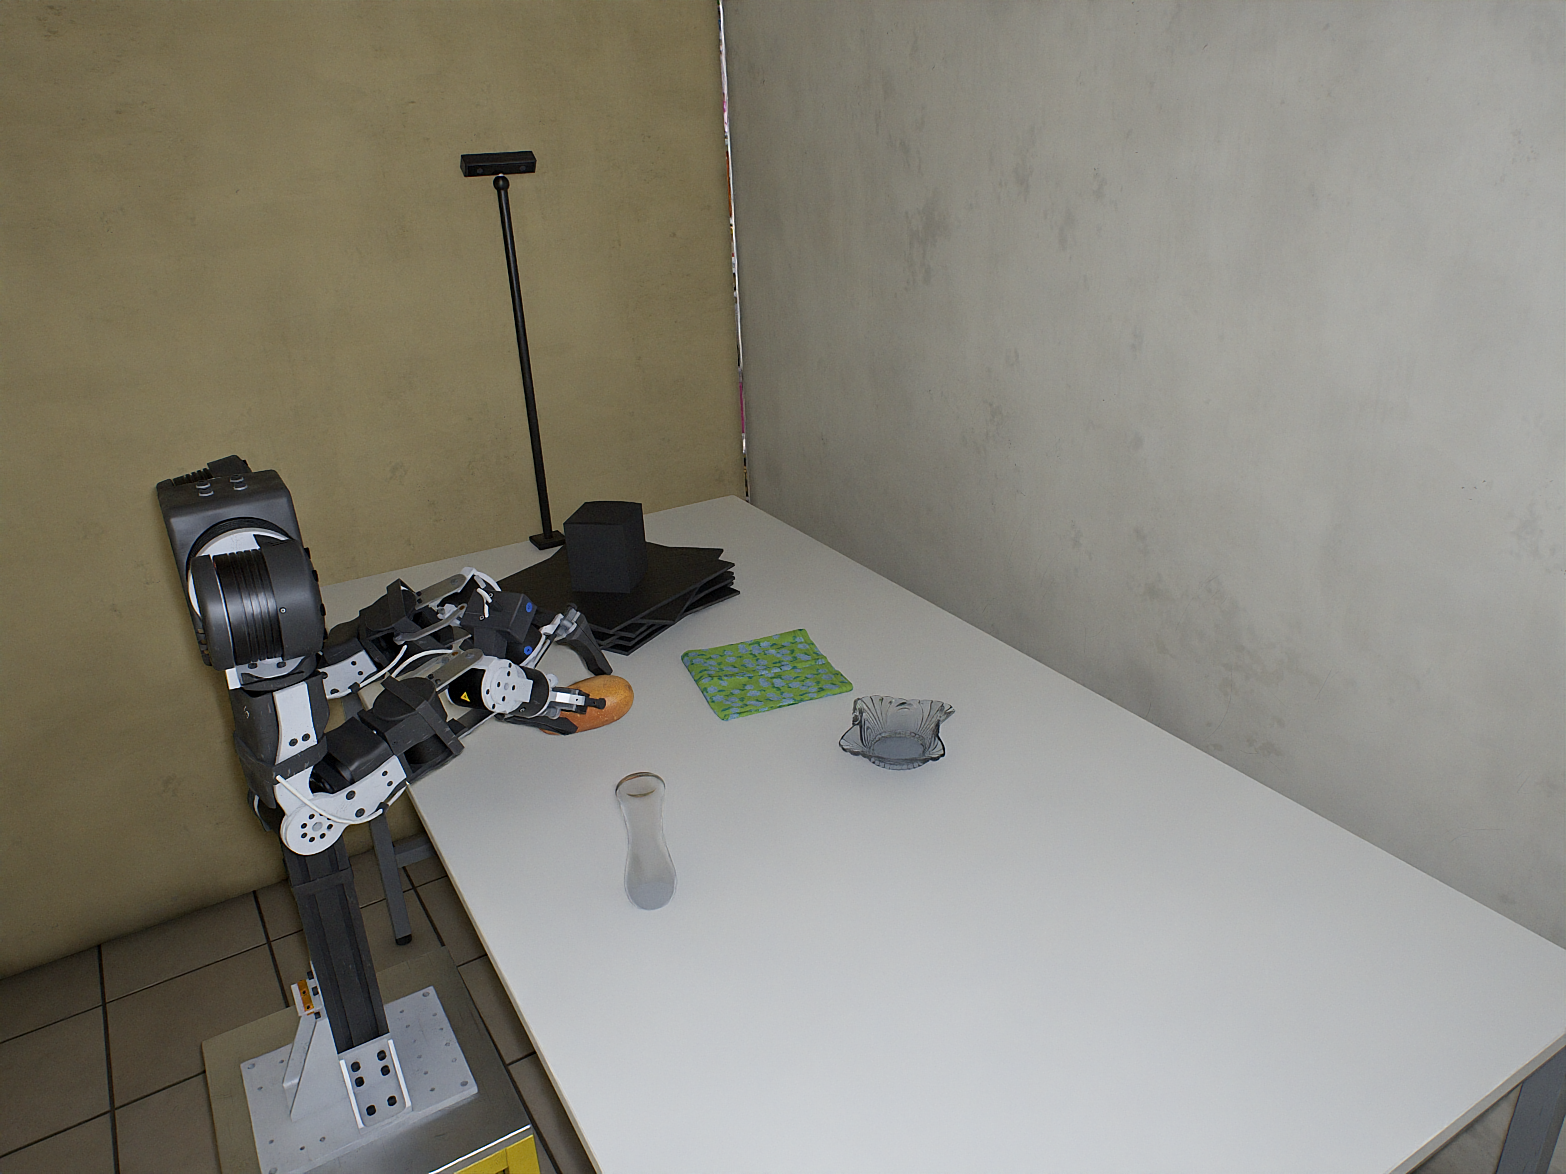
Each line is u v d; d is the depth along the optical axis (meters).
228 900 2.423
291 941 2.292
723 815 1.298
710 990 1.040
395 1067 1.308
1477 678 1.351
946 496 2.149
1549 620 1.264
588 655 1.406
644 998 1.034
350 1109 1.307
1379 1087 0.911
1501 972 1.023
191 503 1.024
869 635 1.724
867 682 1.584
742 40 2.365
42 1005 2.150
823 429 2.465
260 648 0.941
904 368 2.164
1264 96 1.401
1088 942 1.080
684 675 1.624
